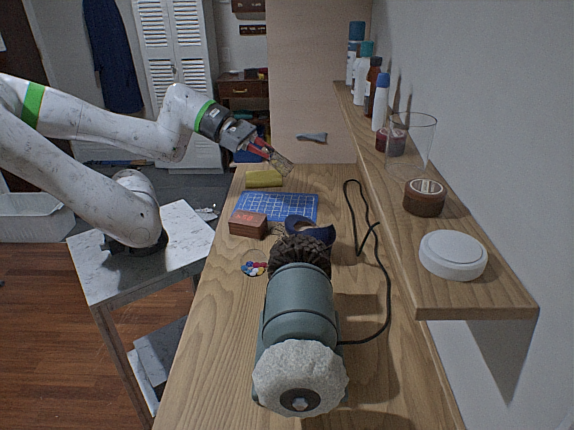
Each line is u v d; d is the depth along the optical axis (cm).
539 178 37.4
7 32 269.7
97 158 366.5
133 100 324.0
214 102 99.5
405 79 84.6
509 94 42.7
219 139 102.9
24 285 215.3
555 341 34.9
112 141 96.8
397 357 70.7
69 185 79.3
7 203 264.0
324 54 128.6
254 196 125.1
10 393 156.4
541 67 36.8
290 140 146.1
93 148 360.8
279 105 138.7
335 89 116.3
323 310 58.5
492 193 46.8
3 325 189.2
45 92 85.8
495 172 46.0
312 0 119.7
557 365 34.5
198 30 270.8
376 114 79.4
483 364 48.9
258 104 333.0
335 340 58.2
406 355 71.0
